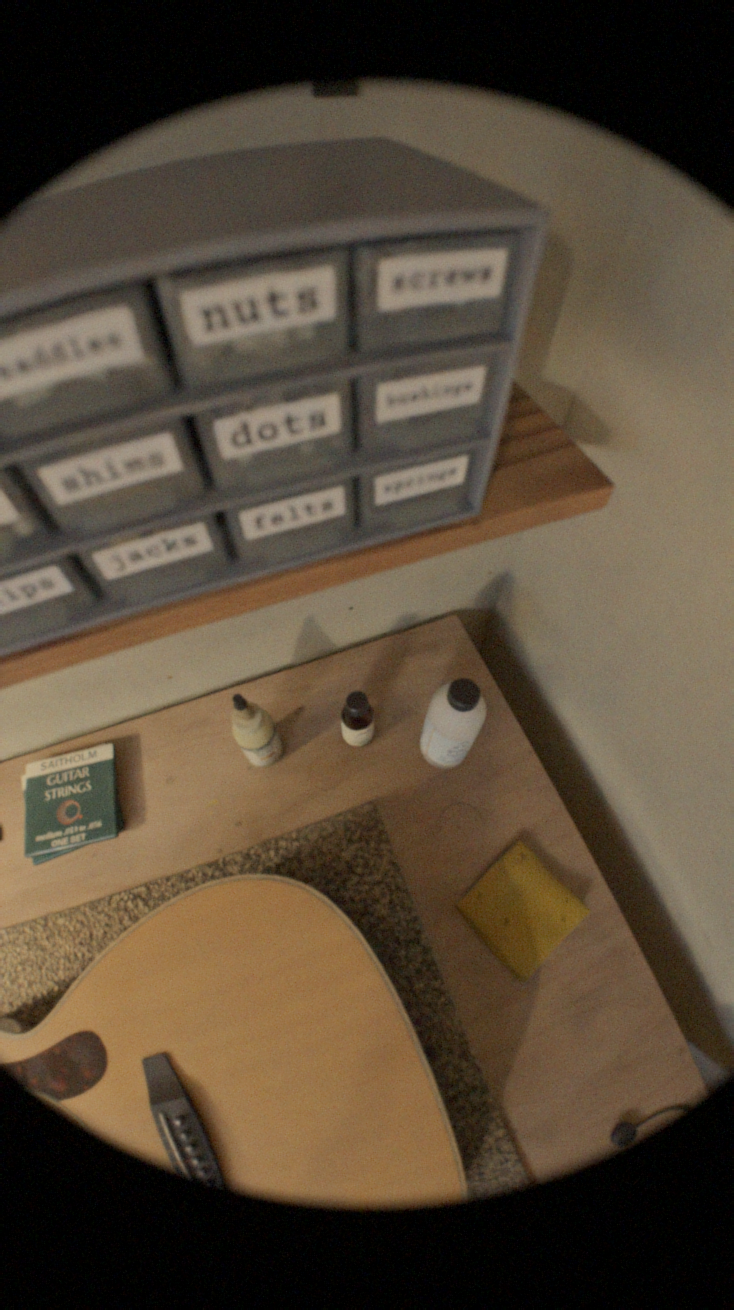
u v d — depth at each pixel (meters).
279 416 0.185
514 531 0.287
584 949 0.462
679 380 0.330
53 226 0.147
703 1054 0.504
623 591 0.463
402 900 0.482
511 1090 0.398
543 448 0.304
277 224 0.131
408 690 0.613
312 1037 0.338
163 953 0.368
